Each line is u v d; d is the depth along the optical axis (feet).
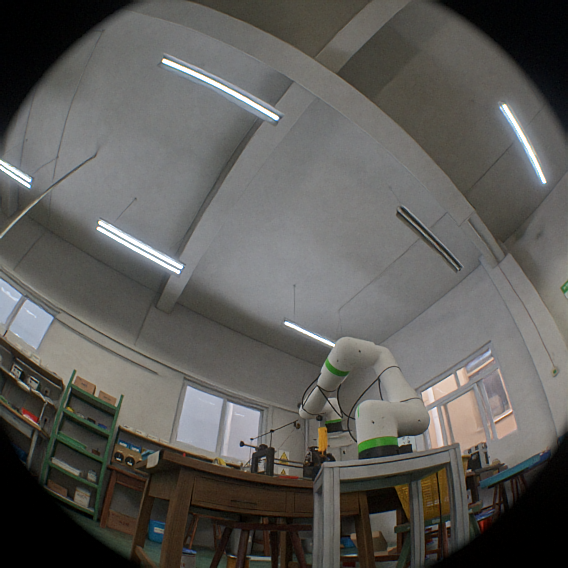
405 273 13.728
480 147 9.018
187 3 5.098
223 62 7.695
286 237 12.650
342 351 3.936
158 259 10.437
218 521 2.812
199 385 13.511
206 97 8.604
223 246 13.047
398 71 7.578
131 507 7.284
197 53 7.359
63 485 5.976
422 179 9.210
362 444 2.576
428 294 14.628
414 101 8.293
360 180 10.724
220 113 9.062
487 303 11.766
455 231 11.910
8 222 10.197
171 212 11.869
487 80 6.901
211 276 14.256
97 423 8.889
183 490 2.317
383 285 14.299
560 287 8.000
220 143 9.871
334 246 12.871
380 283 14.217
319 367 19.234
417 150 8.502
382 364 3.881
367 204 11.408
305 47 7.312
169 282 13.278
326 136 9.618
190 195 11.341
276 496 2.865
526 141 6.279
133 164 10.251
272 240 12.775
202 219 11.004
